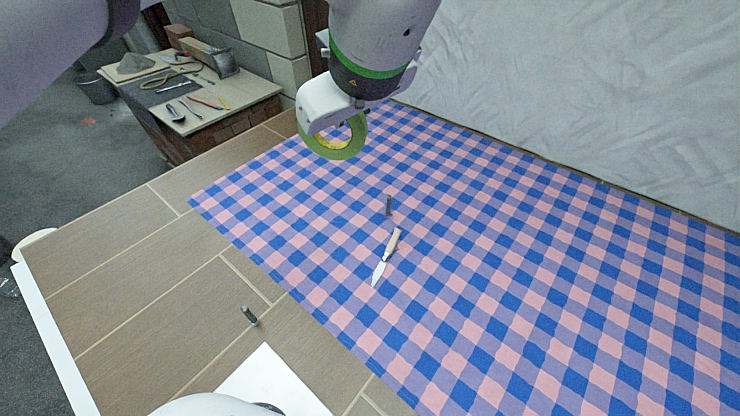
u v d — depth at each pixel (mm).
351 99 398
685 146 744
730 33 594
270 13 1330
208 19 1711
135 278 697
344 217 820
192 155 1531
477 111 1054
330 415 503
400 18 236
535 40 814
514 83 917
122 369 567
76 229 797
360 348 589
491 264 717
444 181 916
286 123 1143
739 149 686
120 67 1684
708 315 630
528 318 628
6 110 101
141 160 2364
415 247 751
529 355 579
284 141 1062
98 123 2735
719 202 766
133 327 620
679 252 737
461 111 1092
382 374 558
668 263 716
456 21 915
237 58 1762
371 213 829
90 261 729
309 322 626
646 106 747
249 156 1006
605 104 798
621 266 711
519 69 884
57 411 1239
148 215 830
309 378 555
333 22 278
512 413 516
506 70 910
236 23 1555
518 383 547
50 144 2519
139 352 587
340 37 282
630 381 548
